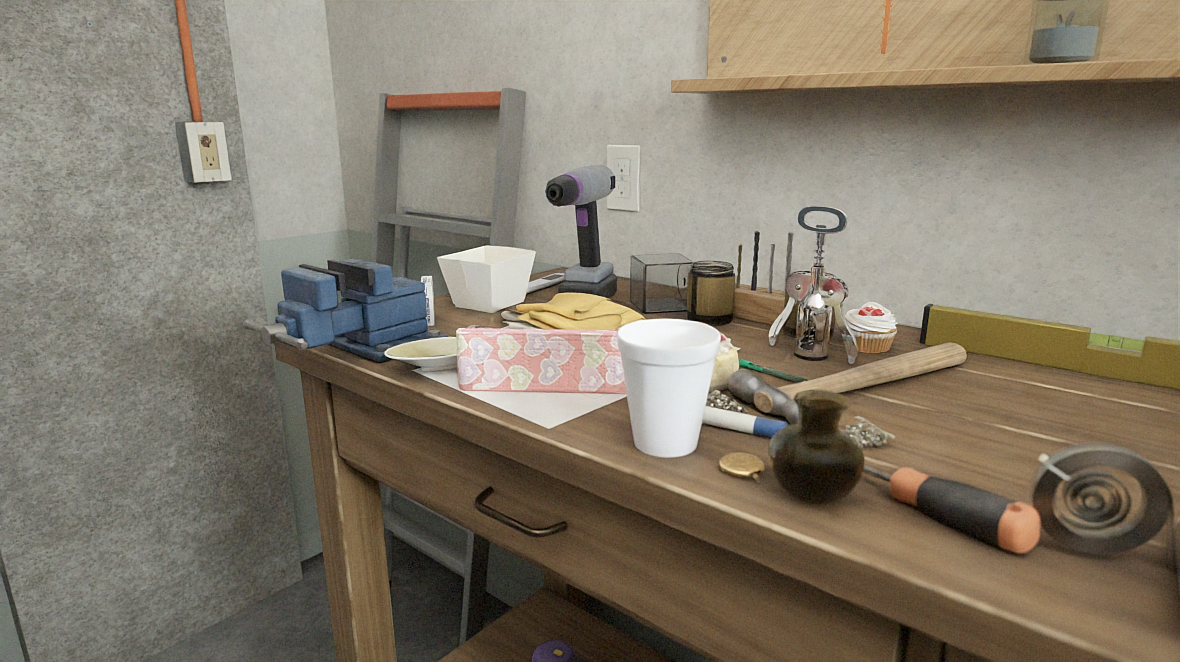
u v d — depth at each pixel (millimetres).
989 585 455
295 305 827
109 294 1449
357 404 935
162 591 1636
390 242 1685
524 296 1151
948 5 888
